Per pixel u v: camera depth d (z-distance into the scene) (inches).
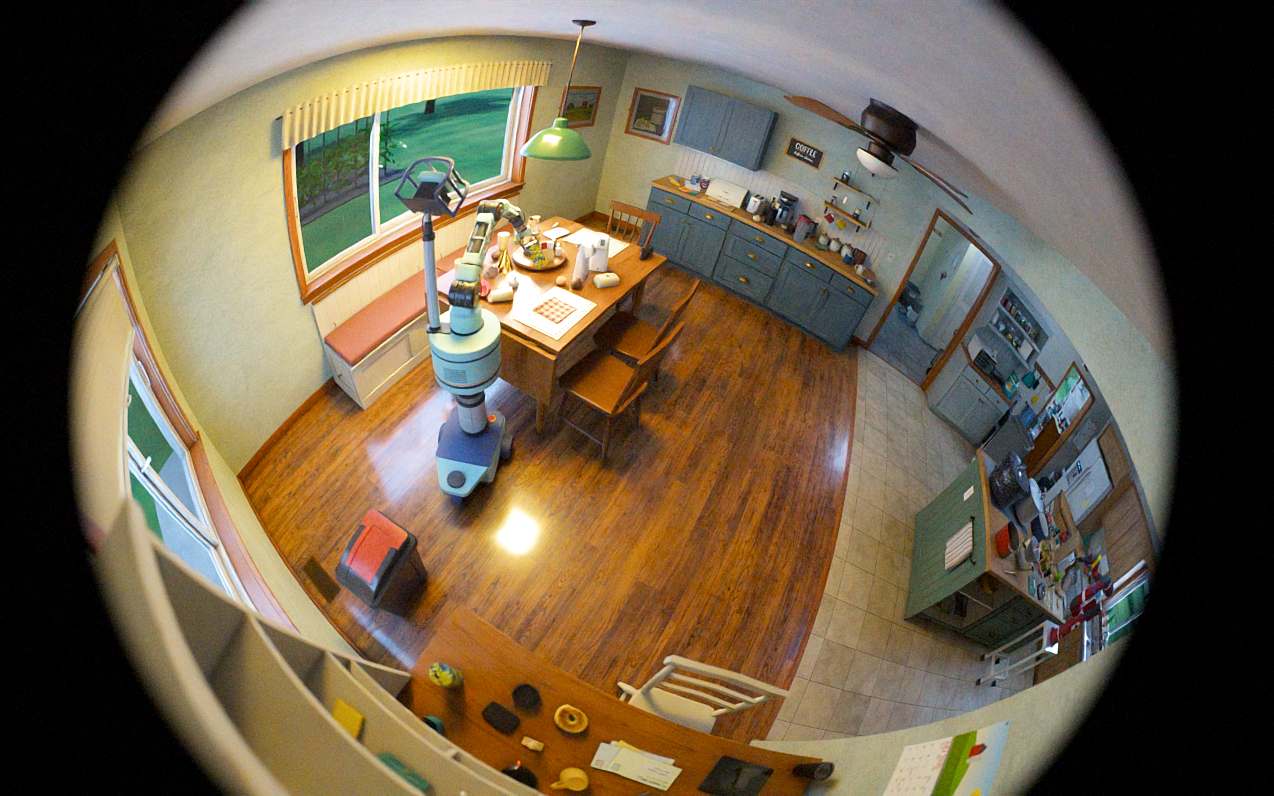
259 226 47.85
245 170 34.40
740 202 144.18
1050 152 6.37
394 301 98.71
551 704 39.20
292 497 72.51
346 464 83.53
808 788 31.03
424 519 80.93
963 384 129.38
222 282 44.01
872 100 38.16
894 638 77.28
